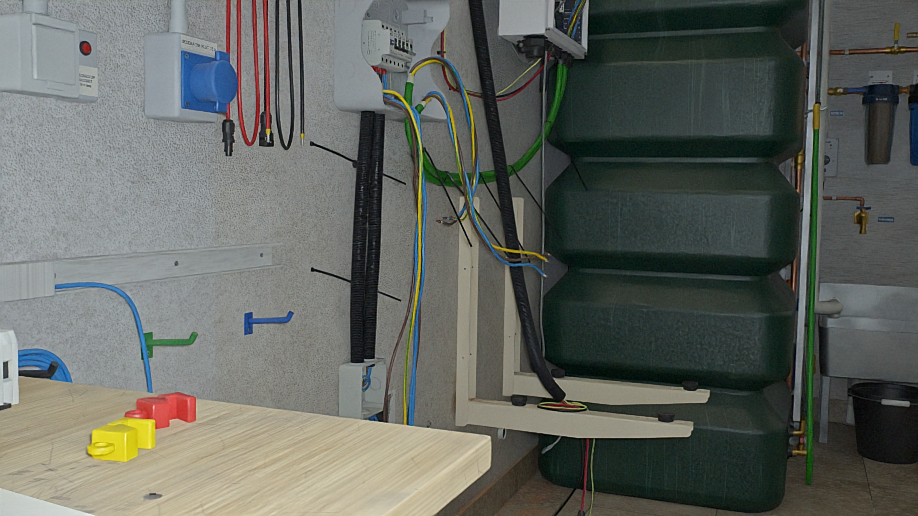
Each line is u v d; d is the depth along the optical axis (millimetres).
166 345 1180
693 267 2663
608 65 2676
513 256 2054
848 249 3696
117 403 589
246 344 1411
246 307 1406
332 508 401
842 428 3643
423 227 1733
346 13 1612
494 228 2510
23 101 989
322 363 1638
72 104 1055
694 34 2647
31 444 491
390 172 1870
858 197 3635
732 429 2606
